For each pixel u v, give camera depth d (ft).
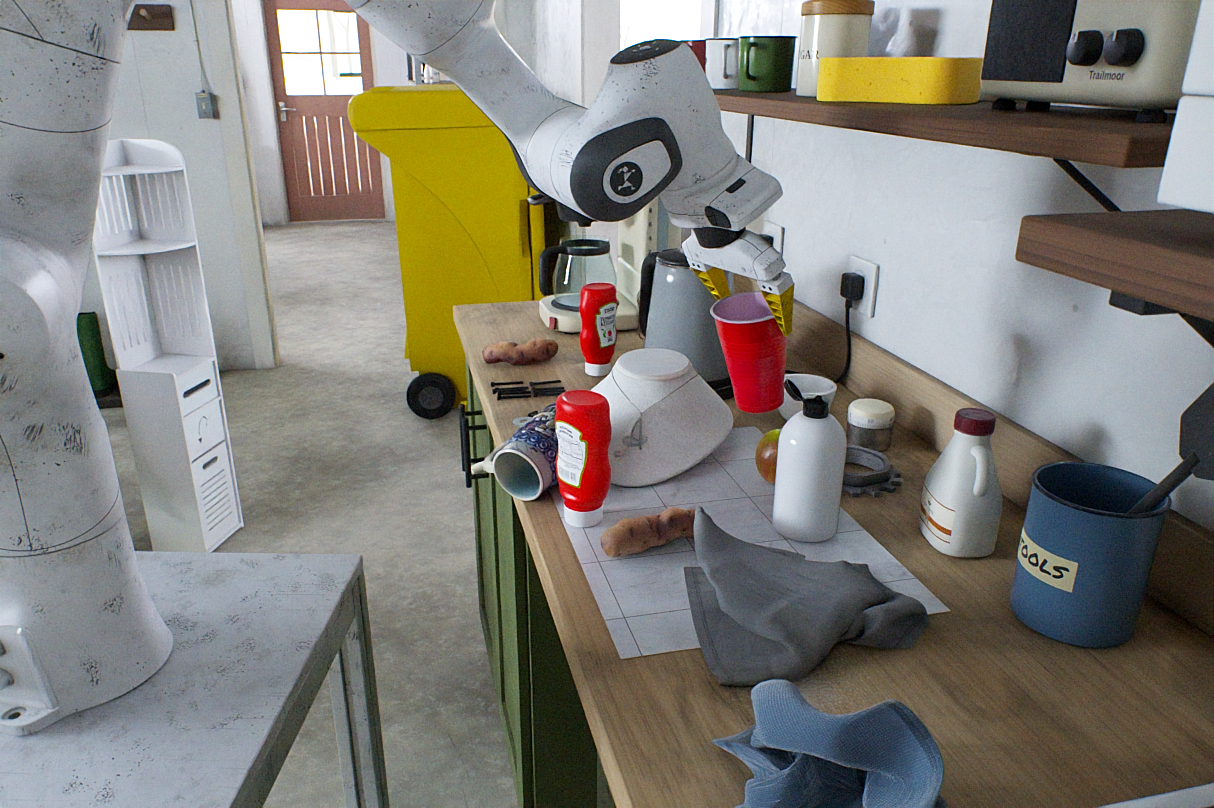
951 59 3.225
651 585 3.039
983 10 3.632
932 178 4.061
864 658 2.677
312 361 14.734
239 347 14.205
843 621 2.710
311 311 17.659
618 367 4.114
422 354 12.104
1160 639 2.767
